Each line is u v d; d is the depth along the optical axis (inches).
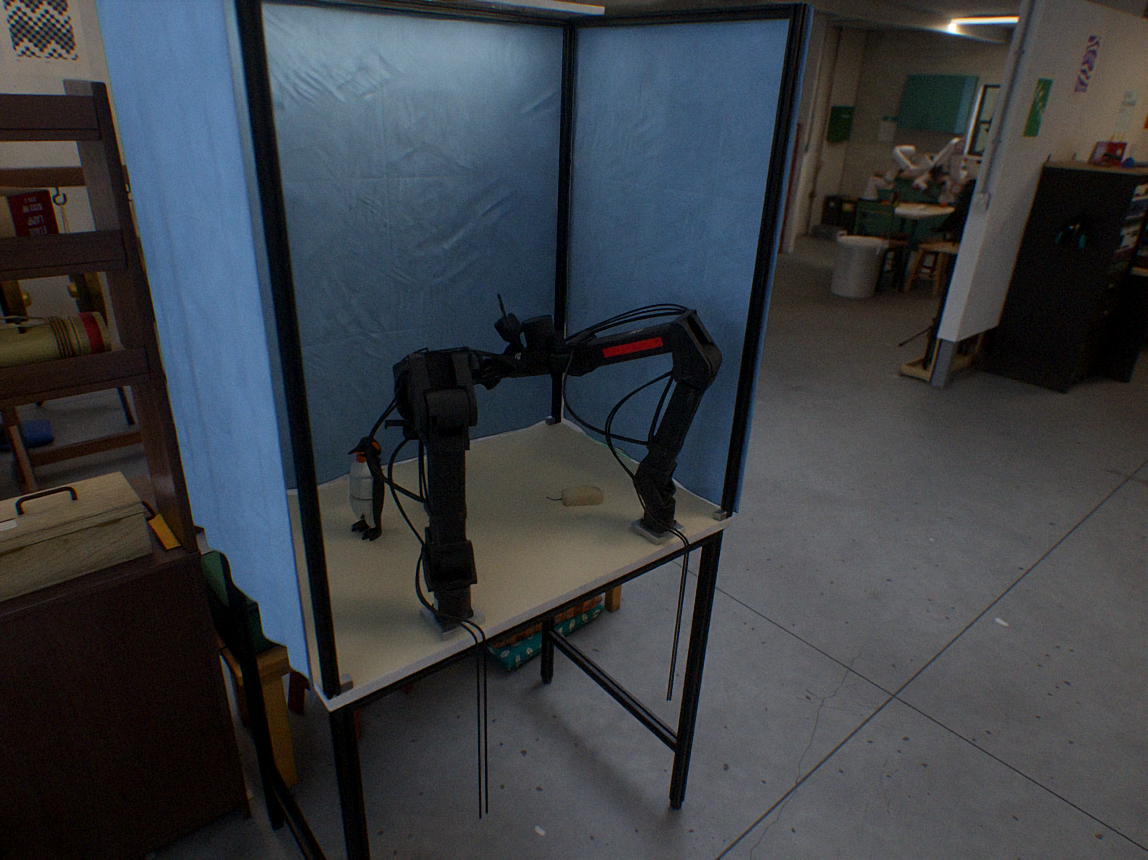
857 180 407.31
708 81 55.98
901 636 104.42
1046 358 197.51
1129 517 137.72
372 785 78.93
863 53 388.34
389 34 56.36
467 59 60.52
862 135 399.22
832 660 99.38
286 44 52.20
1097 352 203.08
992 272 189.57
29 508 57.42
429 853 72.23
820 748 85.83
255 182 54.20
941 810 78.93
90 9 123.50
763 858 73.15
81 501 58.65
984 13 290.47
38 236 47.80
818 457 155.54
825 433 166.87
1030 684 96.74
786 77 49.48
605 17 60.42
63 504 58.14
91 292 119.93
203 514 54.95
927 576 117.93
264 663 70.31
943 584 116.14
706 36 55.16
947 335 190.21
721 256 58.33
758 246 54.12
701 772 82.13
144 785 66.10
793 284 299.10
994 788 81.75
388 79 57.49
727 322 59.43
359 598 51.48
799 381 196.85
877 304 275.02
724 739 86.46
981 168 174.90
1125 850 75.52
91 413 160.96
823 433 166.82
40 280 131.57
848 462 153.96
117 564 59.79
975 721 90.54
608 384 72.79
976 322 193.97
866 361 214.22
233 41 50.13
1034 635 105.77
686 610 107.76
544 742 85.02
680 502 65.33
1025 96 167.31
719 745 85.64
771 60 51.18
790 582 115.01
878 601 111.52
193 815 70.57
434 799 77.69
